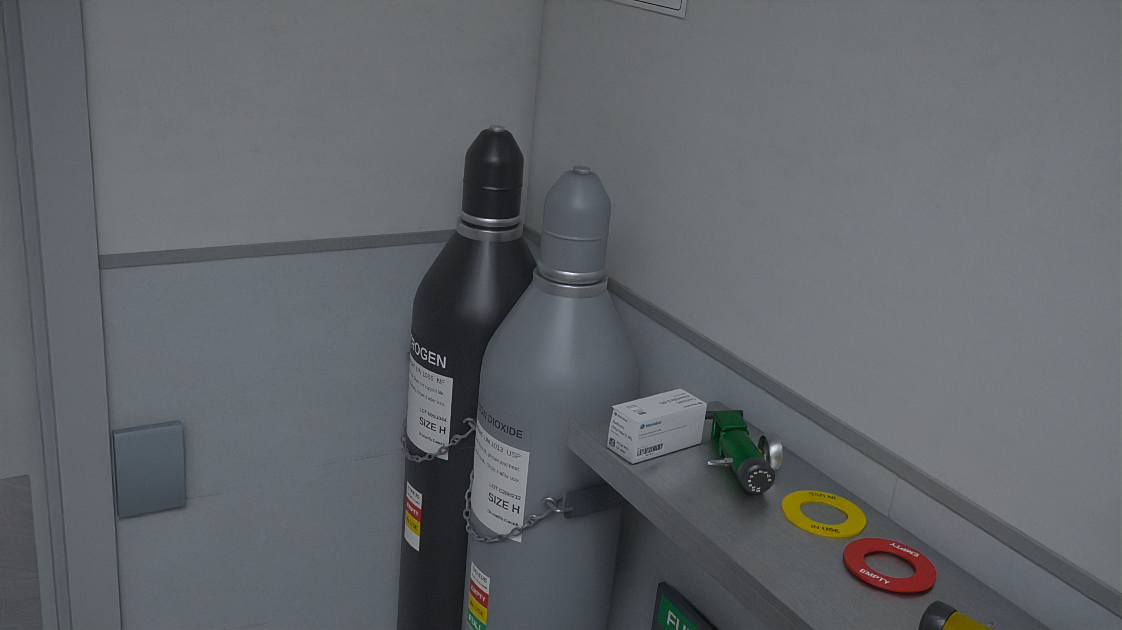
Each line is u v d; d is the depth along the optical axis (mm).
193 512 1810
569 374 1450
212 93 1580
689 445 1356
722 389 1484
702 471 1303
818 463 1336
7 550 1743
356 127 1707
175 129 1572
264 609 1951
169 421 1730
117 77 1509
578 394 1453
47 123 1476
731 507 1231
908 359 1195
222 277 1687
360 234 1777
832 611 1065
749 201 1395
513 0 1761
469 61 1762
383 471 1970
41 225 1519
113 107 1521
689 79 1476
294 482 1885
